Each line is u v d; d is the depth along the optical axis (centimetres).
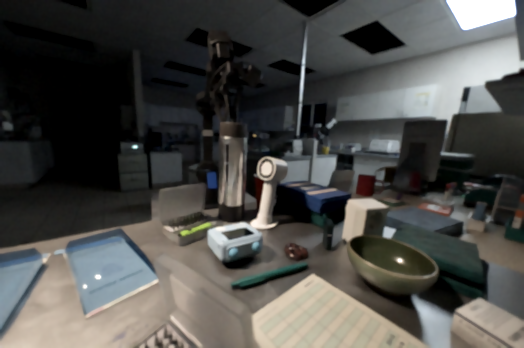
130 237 43.3
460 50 327.3
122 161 366.7
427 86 339.4
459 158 119.1
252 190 347.1
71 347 20.9
